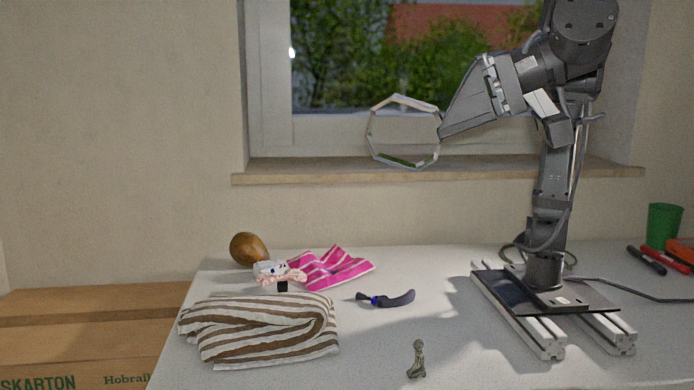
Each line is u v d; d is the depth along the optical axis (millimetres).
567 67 587
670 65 1308
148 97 1191
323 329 827
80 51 1151
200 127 1221
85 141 1200
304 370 775
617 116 1405
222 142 1235
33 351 965
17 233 1236
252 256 1126
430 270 1145
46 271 1267
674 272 1143
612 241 1337
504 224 1368
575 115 821
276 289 1046
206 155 1238
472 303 991
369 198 1310
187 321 843
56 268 1268
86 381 948
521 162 1402
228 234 1293
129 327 1053
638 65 1317
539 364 794
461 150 1513
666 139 1357
